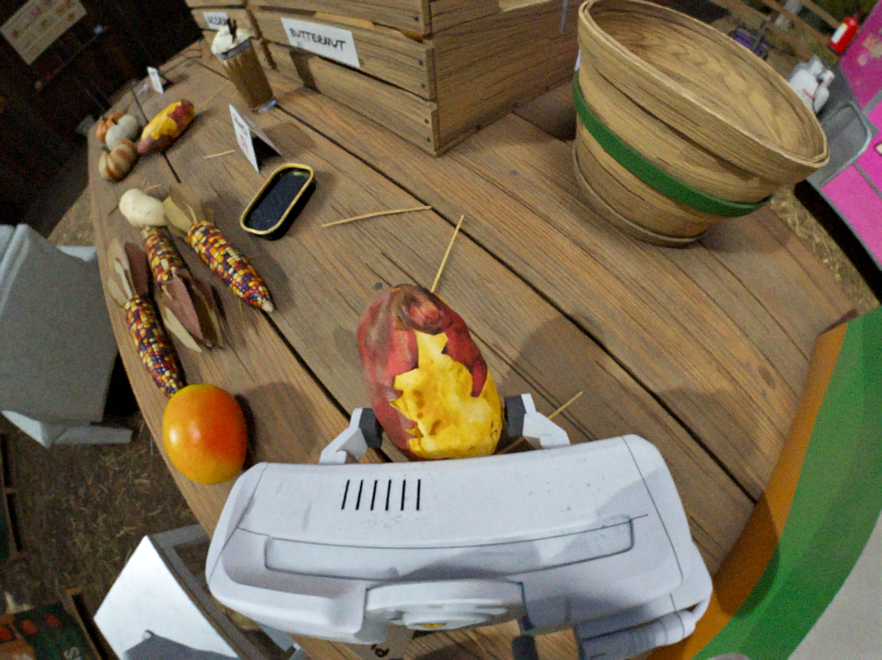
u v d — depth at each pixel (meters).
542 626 0.076
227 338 0.305
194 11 0.449
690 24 0.208
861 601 0.059
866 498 0.104
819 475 0.167
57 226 1.754
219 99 0.473
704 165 0.179
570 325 0.294
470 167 0.360
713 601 0.181
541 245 0.322
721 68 0.225
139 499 1.043
